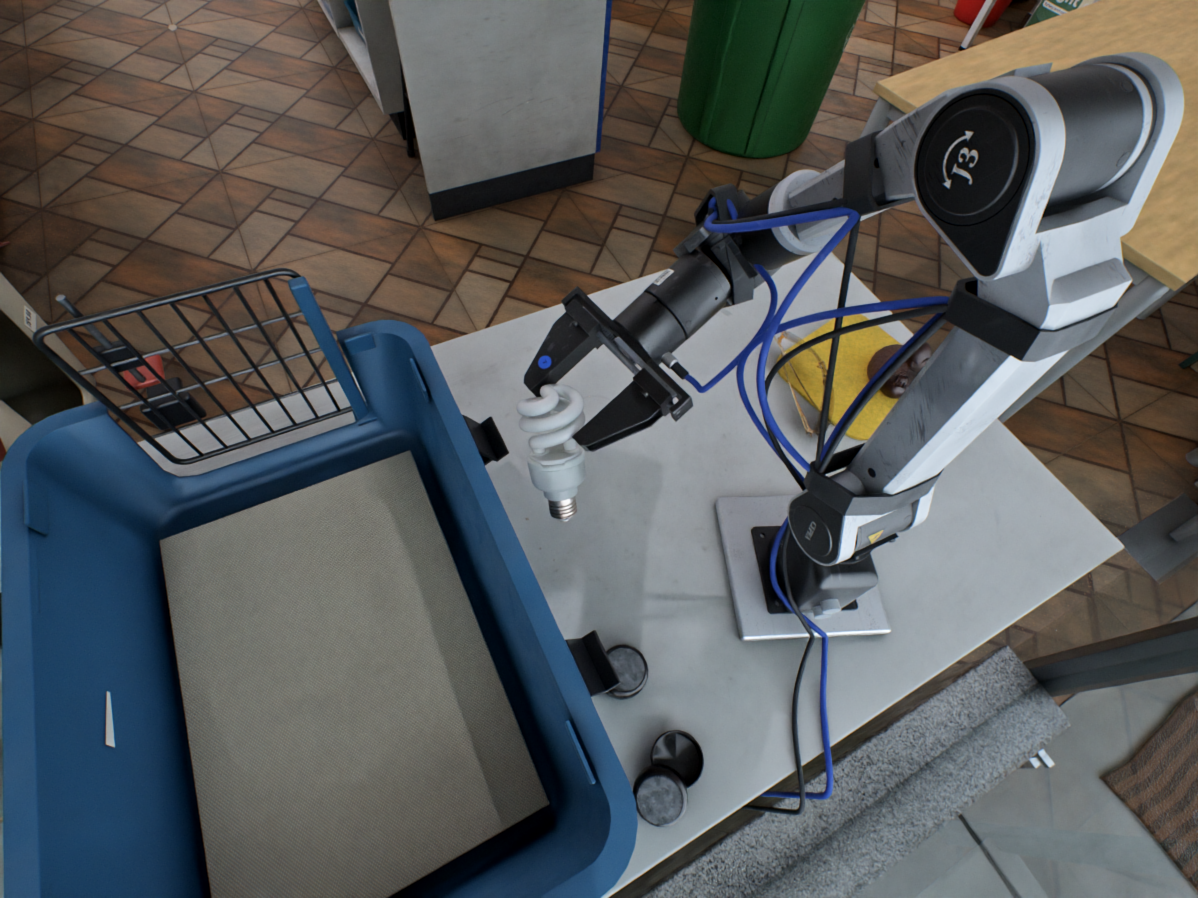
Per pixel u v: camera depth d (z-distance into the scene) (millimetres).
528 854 421
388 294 1674
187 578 512
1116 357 1758
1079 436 1593
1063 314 264
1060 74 247
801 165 2146
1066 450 1565
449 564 535
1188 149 1021
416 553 538
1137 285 893
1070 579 608
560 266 1784
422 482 575
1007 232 251
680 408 471
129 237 1715
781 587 558
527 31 1520
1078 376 1706
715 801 482
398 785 444
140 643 473
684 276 478
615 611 556
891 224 2007
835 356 375
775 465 653
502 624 506
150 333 1543
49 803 346
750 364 726
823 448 410
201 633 489
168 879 398
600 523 601
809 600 517
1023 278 270
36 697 369
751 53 1839
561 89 1693
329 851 420
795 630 547
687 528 606
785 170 2123
